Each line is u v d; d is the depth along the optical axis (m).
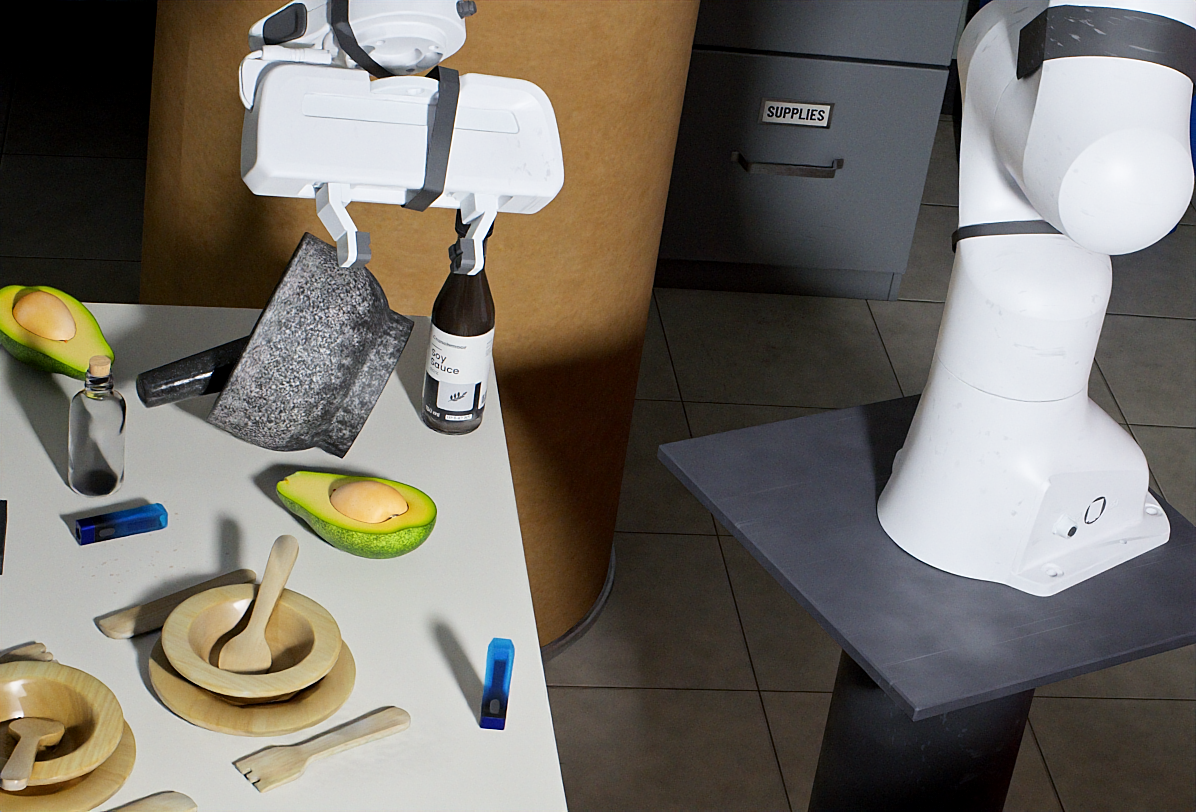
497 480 1.971
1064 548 2.000
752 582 3.246
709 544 3.292
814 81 3.616
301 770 1.662
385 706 1.738
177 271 2.731
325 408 1.877
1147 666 3.266
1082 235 1.758
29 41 3.986
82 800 1.587
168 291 2.758
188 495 1.881
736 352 3.675
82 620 1.745
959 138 4.368
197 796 1.631
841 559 1.954
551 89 2.579
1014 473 1.929
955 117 4.432
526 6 2.508
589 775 2.897
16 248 3.543
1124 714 3.178
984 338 1.882
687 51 2.755
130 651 1.729
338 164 1.585
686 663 3.091
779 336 3.733
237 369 1.848
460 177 1.630
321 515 1.837
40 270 3.508
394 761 1.696
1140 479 2.025
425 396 1.995
